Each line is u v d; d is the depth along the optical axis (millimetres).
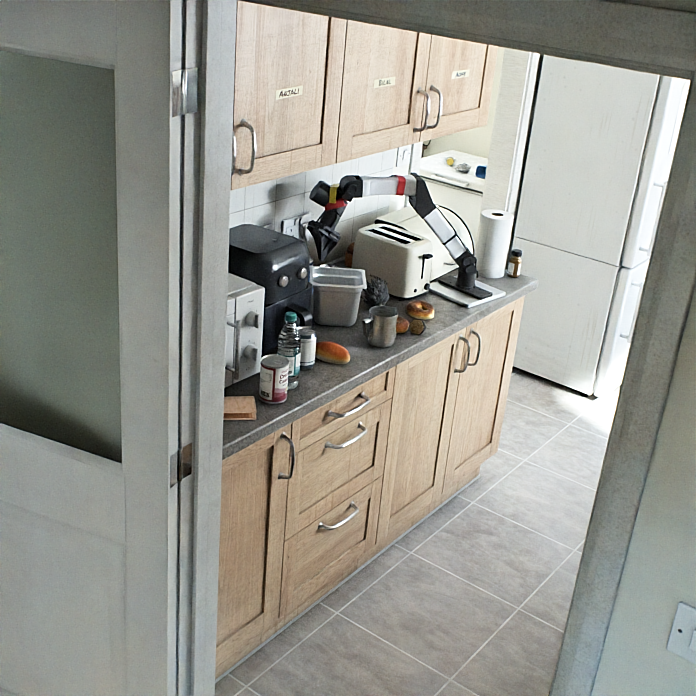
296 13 2523
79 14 1639
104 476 2022
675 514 1327
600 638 1447
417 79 3057
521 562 3520
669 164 4319
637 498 1339
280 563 2830
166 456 1929
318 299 2991
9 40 1717
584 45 1202
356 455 3002
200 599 2176
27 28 1692
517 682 2977
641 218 4274
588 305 4555
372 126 2958
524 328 4807
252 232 2858
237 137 2484
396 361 2911
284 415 2524
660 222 1219
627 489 1344
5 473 2146
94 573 2153
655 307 1242
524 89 4352
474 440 3708
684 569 1343
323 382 2703
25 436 2087
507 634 3169
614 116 4211
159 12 1575
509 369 3737
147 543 2043
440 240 3285
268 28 2457
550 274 4629
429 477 3488
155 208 1720
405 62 2988
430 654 3058
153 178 1699
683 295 1213
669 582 1364
